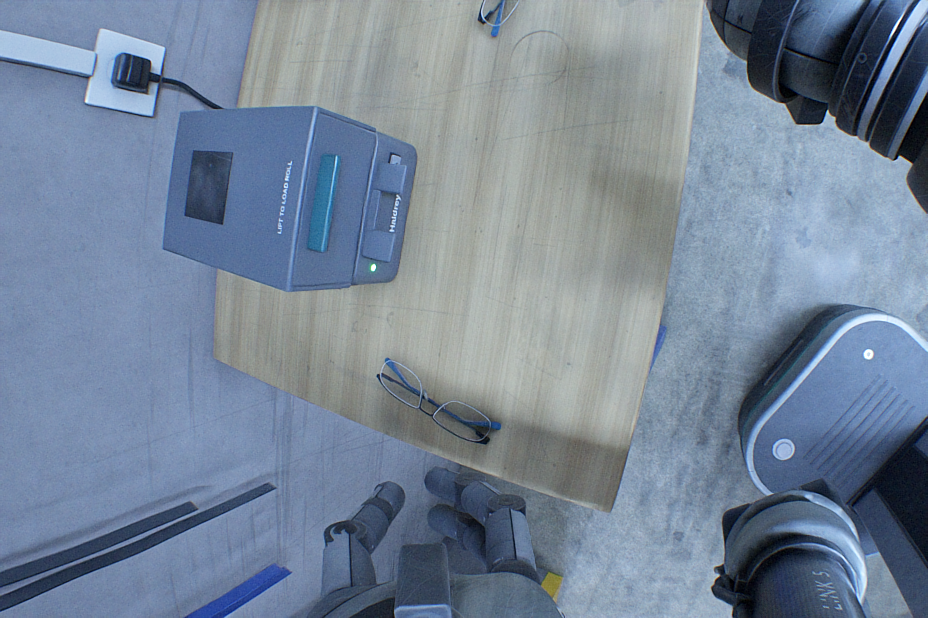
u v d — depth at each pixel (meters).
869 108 0.119
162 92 0.458
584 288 0.383
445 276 0.436
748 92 1.069
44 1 0.302
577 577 1.374
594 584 1.351
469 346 0.431
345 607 0.126
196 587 0.619
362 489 1.022
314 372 0.518
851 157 0.974
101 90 0.386
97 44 0.365
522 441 0.416
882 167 0.940
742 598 0.186
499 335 0.418
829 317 0.912
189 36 0.466
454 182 0.425
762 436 0.901
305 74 0.496
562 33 0.370
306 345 0.520
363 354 0.485
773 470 0.892
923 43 0.096
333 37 0.476
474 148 0.414
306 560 0.873
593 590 1.354
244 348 0.571
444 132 0.425
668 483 1.239
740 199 1.109
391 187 0.374
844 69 0.120
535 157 0.391
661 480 1.248
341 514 0.963
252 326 0.560
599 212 0.372
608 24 0.353
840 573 0.161
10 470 0.360
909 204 0.918
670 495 1.238
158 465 0.547
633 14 0.343
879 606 0.972
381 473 1.085
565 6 0.366
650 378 1.245
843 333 0.818
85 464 0.448
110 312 0.461
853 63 0.115
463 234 0.425
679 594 1.237
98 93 0.384
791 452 0.873
